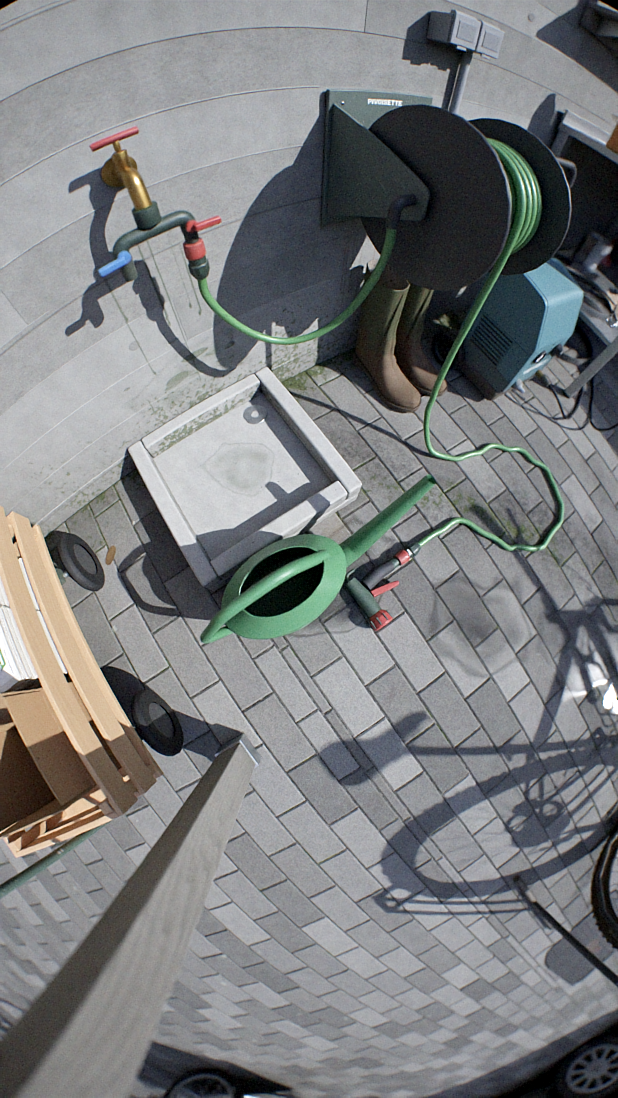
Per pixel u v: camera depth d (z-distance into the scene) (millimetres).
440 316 1111
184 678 853
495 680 857
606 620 889
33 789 524
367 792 797
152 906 216
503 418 1019
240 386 899
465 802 786
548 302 609
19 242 272
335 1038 528
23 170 176
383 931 689
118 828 753
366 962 654
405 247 466
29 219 251
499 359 862
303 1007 590
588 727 822
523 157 268
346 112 276
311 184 445
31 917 624
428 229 399
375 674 861
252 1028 544
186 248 393
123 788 472
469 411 1021
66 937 618
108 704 633
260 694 848
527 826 760
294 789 798
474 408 1023
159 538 925
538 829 755
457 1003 568
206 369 802
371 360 957
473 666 865
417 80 231
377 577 873
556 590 907
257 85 209
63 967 114
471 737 825
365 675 860
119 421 769
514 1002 535
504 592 905
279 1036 531
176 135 253
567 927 636
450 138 232
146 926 188
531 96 235
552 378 1070
